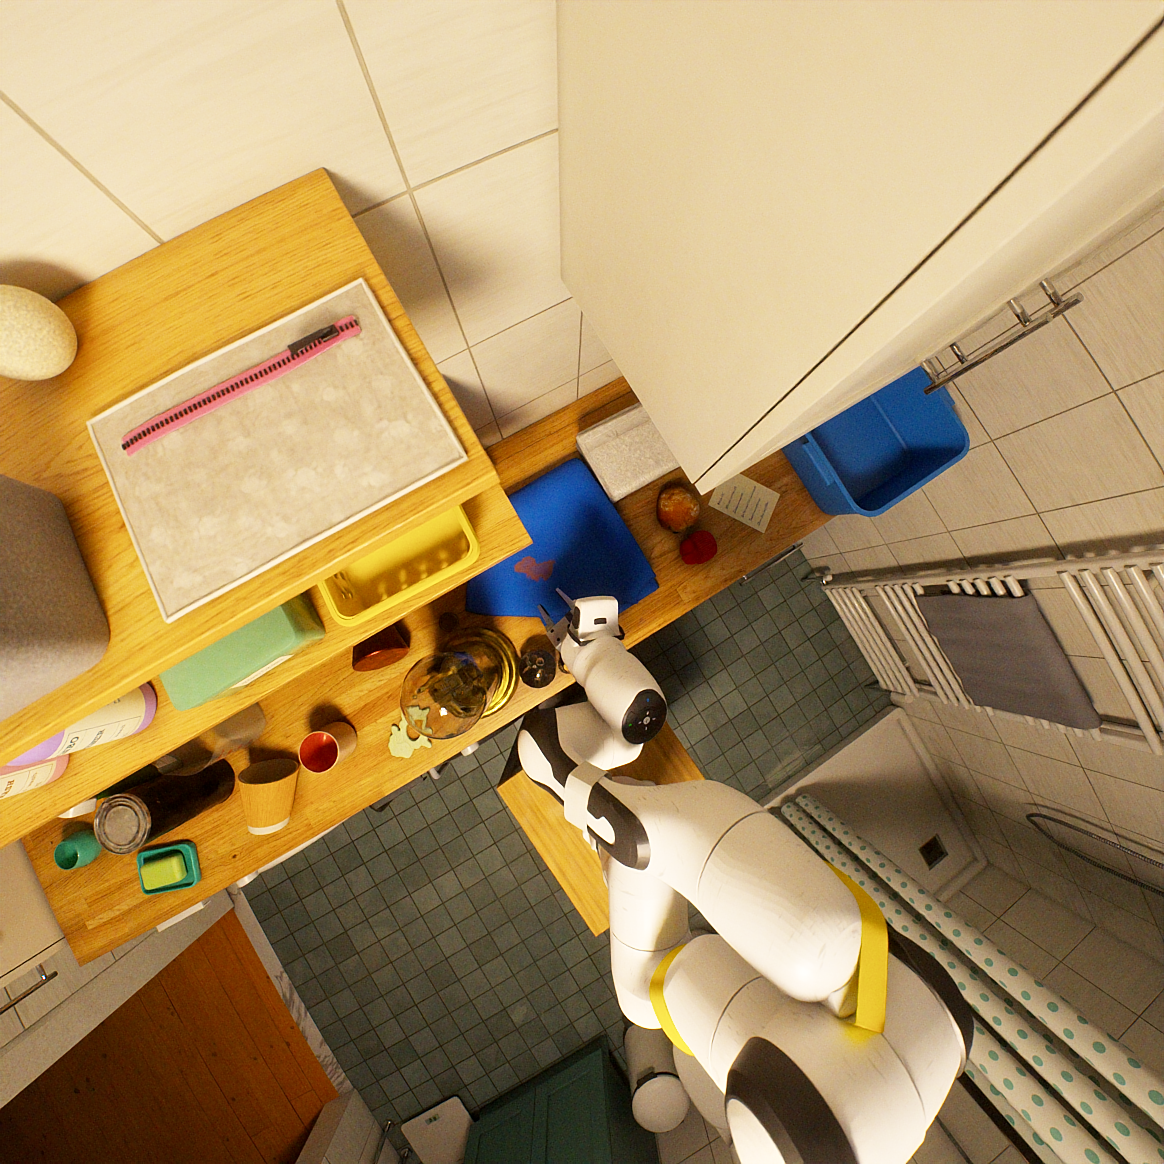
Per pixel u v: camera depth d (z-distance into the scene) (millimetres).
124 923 782
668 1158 1332
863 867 1240
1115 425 696
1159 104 98
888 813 1720
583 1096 1341
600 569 918
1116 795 1007
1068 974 1183
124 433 276
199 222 305
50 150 223
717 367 373
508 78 329
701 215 292
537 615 906
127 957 1170
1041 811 1288
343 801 843
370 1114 1479
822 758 1747
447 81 310
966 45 128
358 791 847
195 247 302
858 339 237
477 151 372
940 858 1708
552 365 793
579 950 1621
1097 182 140
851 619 1640
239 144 277
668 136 278
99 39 197
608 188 373
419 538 583
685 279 347
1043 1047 620
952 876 1693
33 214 243
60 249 268
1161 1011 956
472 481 287
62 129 219
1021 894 1497
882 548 1425
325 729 798
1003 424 882
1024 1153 511
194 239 303
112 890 790
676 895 523
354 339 288
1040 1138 548
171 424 275
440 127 338
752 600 1855
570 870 865
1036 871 1430
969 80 134
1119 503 746
